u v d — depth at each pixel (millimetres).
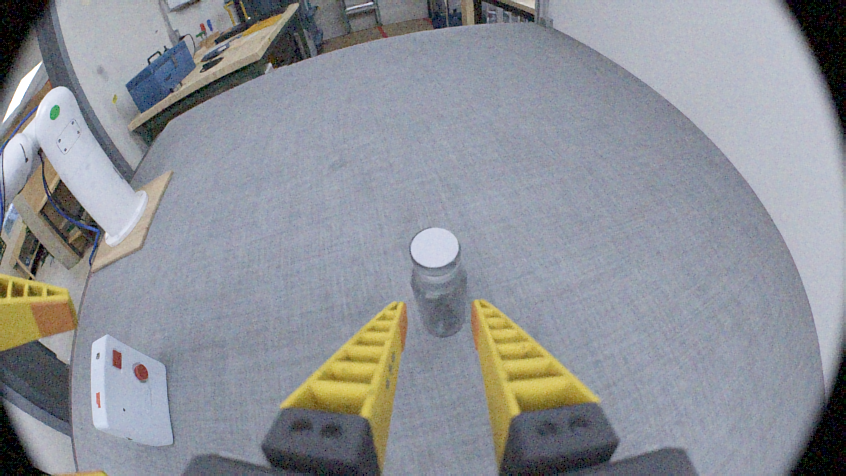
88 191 268
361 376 76
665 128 347
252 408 202
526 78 452
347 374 76
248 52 868
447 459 171
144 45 859
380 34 3166
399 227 292
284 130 443
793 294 148
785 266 174
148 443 157
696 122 348
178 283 288
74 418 167
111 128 726
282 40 2135
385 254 276
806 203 128
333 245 290
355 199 322
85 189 262
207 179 403
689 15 240
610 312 213
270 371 221
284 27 1379
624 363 187
